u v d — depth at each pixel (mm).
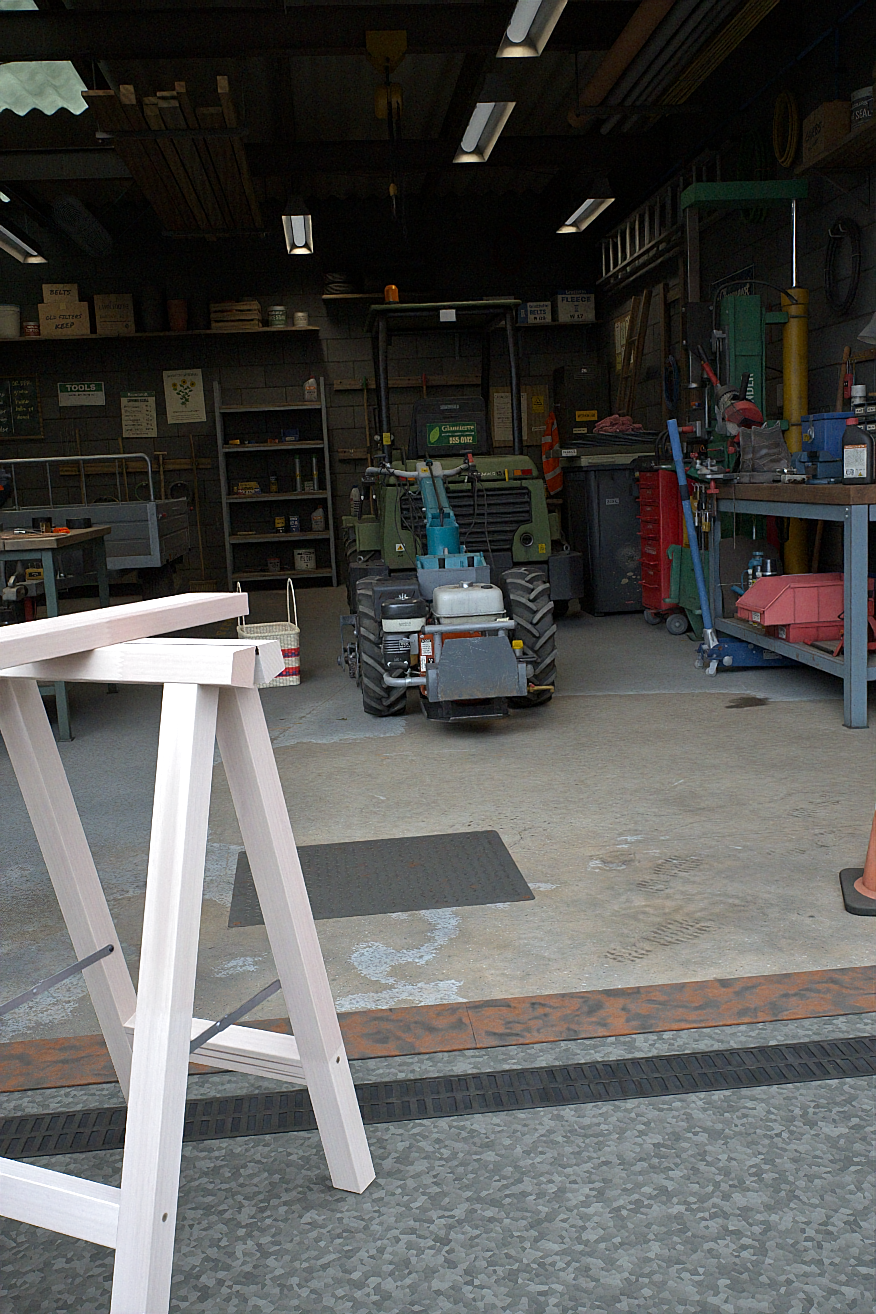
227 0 6205
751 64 6855
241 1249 1559
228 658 1287
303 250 10226
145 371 10724
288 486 10992
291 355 10826
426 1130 1819
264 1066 1630
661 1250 1515
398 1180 1694
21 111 7759
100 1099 1960
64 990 2387
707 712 4696
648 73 5629
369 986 2334
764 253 6840
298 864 1496
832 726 4349
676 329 8599
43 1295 1489
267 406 10531
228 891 2916
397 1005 2244
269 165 8252
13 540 4604
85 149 8105
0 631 1321
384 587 4528
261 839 1450
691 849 3057
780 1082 1901
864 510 4179
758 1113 1820
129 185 9815
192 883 1302
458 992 2287
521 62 7314
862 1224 1547
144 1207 1257
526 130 8926
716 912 2625
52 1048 2134
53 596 4666
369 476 5971
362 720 4873
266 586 11105
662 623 7327
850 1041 2022
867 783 3582
